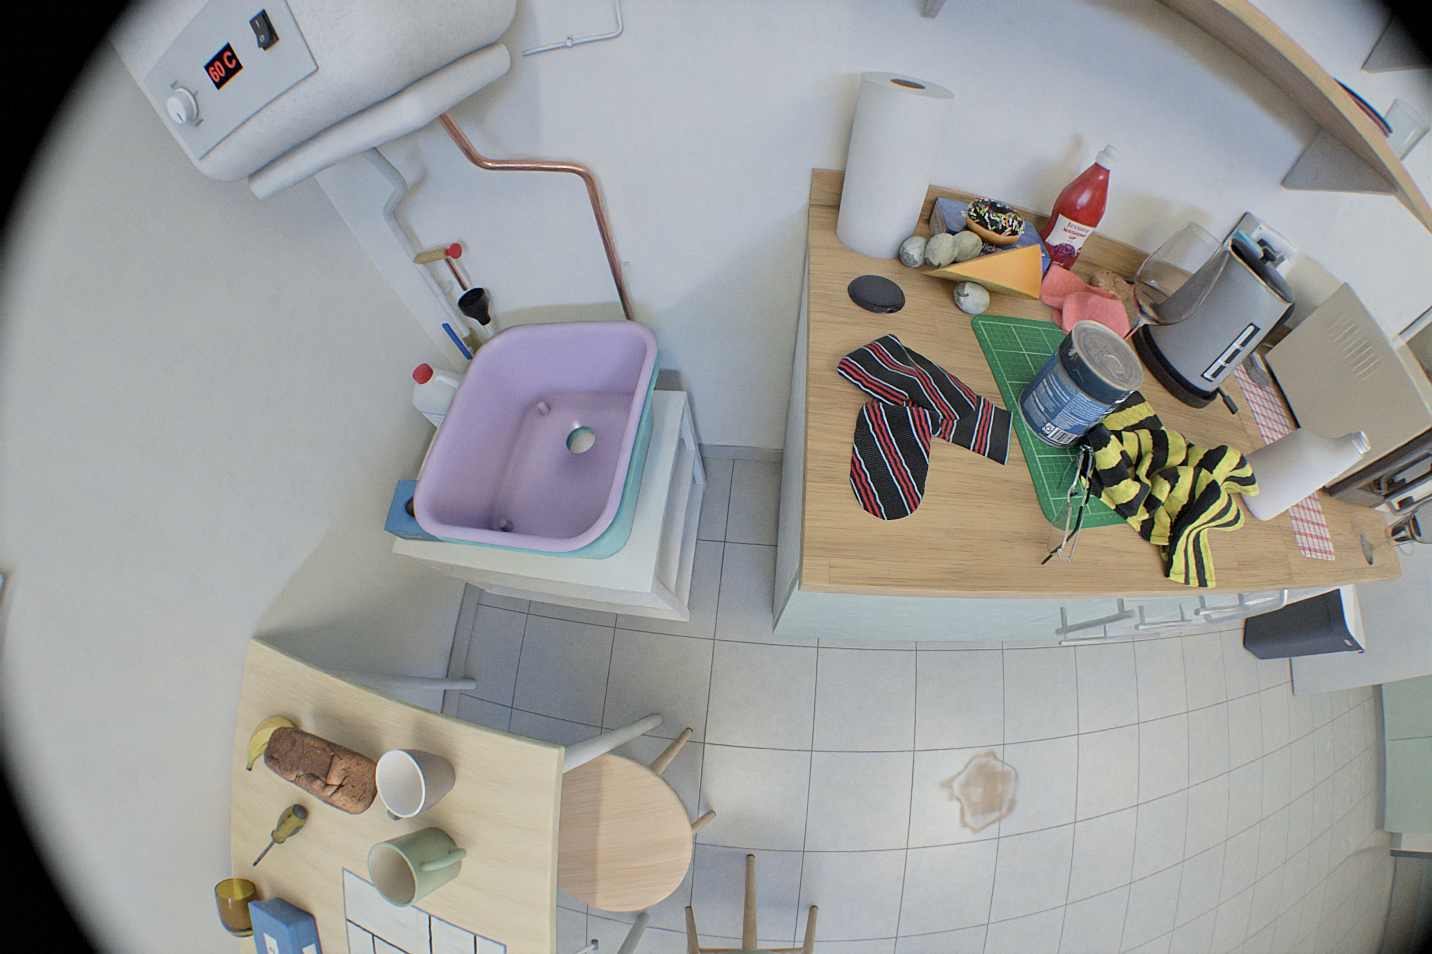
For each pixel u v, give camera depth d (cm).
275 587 50.0
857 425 40.2
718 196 59.0
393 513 72.8
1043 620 70.3
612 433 85.7
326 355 58.5
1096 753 100.0
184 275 24.9
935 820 95.7
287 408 51.3
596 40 34.5
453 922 30.5
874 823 96.2
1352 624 65.3
